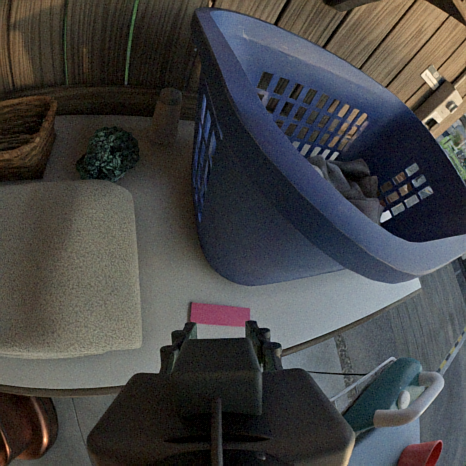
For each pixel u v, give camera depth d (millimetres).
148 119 436
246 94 99
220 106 102
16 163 234
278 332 334
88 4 193
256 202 138
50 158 315
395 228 484
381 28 299
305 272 190
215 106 108
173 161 408
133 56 317
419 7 214
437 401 1468
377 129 468
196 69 377
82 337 182
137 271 273
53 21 189
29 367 186
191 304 307
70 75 303
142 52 315
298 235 129
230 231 199
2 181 260
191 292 315
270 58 295
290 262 170
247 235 176
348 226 80
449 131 3360
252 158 89
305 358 1249
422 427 1264
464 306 2496
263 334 203
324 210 79
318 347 1313
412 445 296
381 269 87
